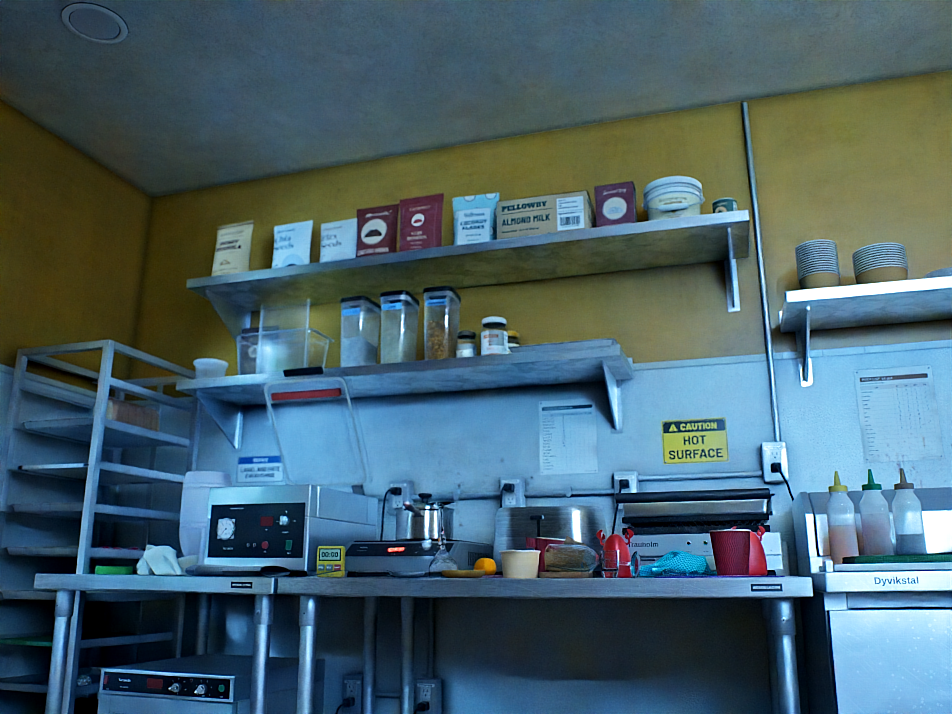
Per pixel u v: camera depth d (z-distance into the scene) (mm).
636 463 2520
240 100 2719
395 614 2632
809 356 2439
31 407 2727
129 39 2396
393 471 2761
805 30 2354
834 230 2514
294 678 2305
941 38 2374
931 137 2493
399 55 2486
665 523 2036
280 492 2230
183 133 2922
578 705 2391
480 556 2316
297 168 3183
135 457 3102
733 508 1948
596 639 2424
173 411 3101
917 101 2534
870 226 2483
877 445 2321
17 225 2725
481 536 2611
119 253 3202
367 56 2490
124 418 2693
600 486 2536
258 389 2744
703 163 2701
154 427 2830
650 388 2566
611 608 2434
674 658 2344
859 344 2407
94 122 2842
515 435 2662
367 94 2690
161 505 3011
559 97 2707
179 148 3026
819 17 2296
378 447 2801
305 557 2159
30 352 2632
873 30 2347
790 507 2352
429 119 2841
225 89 2656
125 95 2682
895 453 2301
